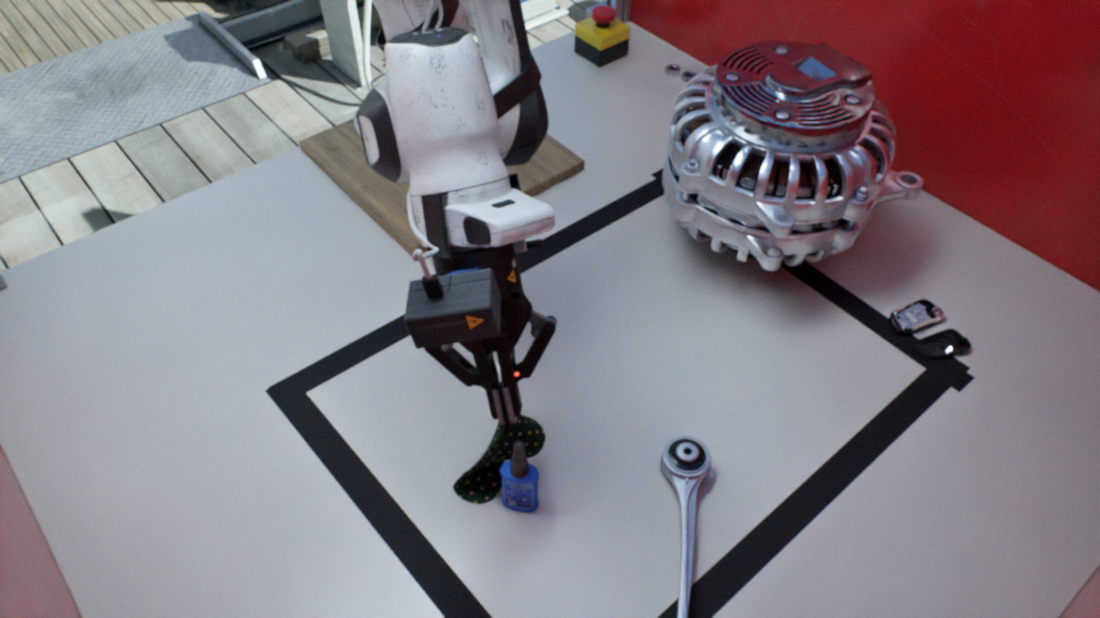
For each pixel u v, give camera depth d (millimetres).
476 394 931
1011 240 1123
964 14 1023
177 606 762
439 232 675
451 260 699
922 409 930
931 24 1063
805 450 890
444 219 677
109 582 776
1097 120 963
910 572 799
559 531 820
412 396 927
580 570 794
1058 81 976
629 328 1002
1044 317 1029
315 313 1008
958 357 982
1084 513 846
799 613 770
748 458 882
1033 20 965
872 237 1121
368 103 727
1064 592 789
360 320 1002
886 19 1108
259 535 811
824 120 890
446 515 830
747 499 849
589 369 958
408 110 661
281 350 968
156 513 825
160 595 769
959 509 846
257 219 1120
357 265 1065
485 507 837
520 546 809
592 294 1039
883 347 990
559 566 796
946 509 846
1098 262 1044
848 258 1093
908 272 1077
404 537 812
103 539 805
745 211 930
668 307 1027
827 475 870
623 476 864
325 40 2837
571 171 1188
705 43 1383
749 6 1274
